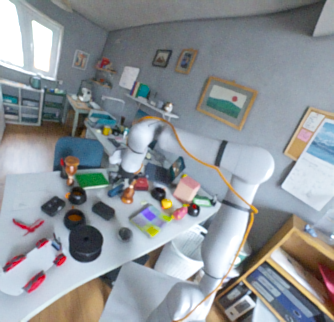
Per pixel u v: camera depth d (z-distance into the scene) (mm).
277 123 1106
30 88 2454
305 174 959
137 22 2162
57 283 447
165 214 1039
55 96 3085
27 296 404
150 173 1433
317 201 901
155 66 2019
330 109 868
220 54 1389
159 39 1958
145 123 447
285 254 992
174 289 378
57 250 510
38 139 2424
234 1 1091
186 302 335
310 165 941
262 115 1184
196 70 1591
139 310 505
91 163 1234
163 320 382
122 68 2604
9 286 391
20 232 531
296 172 1001
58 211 694
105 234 720
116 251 661
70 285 456
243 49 1231
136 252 699
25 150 2016
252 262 1079
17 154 1867
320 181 897
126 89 2497
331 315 721
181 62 1705
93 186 974
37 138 2437
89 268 534
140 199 1082
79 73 3184
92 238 594
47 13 2335
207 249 353
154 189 1152
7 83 2209
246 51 1215
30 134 2446
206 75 1515
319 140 904
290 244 1014
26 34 2412
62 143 1014
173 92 1820
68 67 2948
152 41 2057
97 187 1003
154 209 1023
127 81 2464
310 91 931
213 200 1370
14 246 487
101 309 891
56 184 857
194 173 1664
